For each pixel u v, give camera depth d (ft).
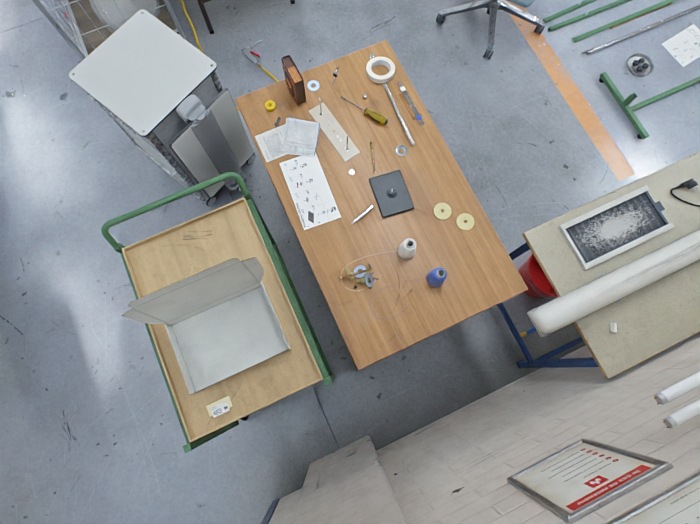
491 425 5.780
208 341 5.301
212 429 5.066
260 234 5.623
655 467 2.899
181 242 5.603
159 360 5.286
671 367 4.743
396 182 5.624
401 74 6.077
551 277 5.438
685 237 5.369
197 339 5.305
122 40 6.110
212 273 4.467
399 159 5.767
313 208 5.589
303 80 5.496
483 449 4.989
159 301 4.518
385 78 5.922
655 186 5.745
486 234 5.530
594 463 3.386
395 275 5.391
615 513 2.680
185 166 6.453
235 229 5.651
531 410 5.603
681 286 5.426
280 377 5.214
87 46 8.782
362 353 5.162
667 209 5.669
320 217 5.561
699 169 5.810
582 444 3.828
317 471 6.487
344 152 5.769
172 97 5.901
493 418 6.068
